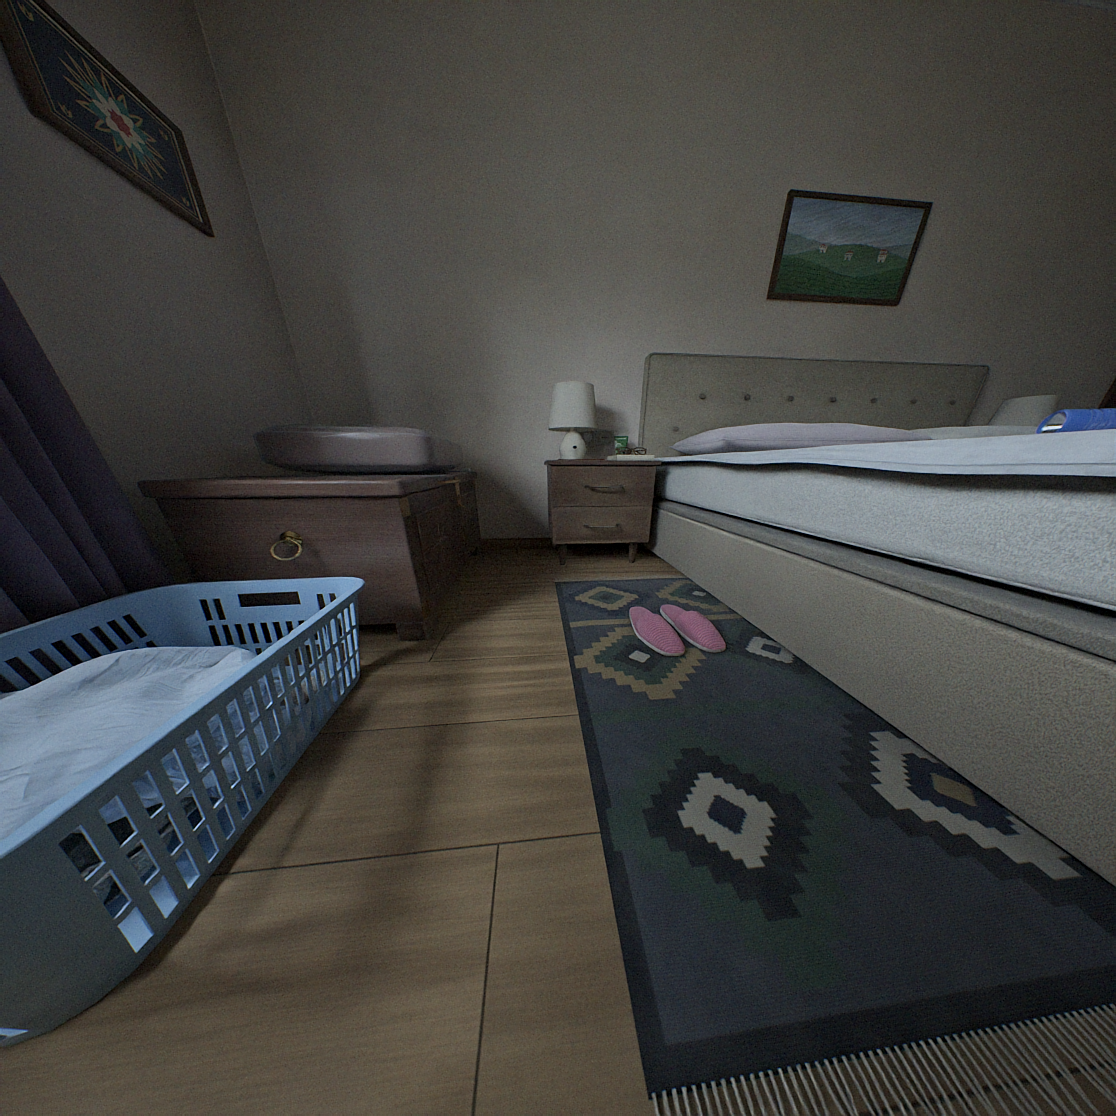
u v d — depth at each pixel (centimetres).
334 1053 24.1
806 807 40.9
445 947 29.4
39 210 63.0
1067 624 32.7
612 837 38.0
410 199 116.1
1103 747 30.6
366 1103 22.2
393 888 33.5
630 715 55.8
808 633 63.6
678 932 30.0
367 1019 25.6
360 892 33.2
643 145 116.7
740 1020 25.4
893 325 148.2
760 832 38.1
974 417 169.4
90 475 57.3
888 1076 23.2
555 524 129.5
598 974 27.9
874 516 52.8
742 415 147.9
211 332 96.3
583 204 121.3
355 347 131.4
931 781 44.3
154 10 84.5
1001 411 152.7
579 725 54.6
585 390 122.6
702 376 140.1
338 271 121.8
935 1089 22.8
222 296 100.2
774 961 28.2
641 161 118.3
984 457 37.1
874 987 27.0
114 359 73.5
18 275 60.1
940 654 42.7
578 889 33.4
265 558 68.8
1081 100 123.9
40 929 21.6
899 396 151.6
